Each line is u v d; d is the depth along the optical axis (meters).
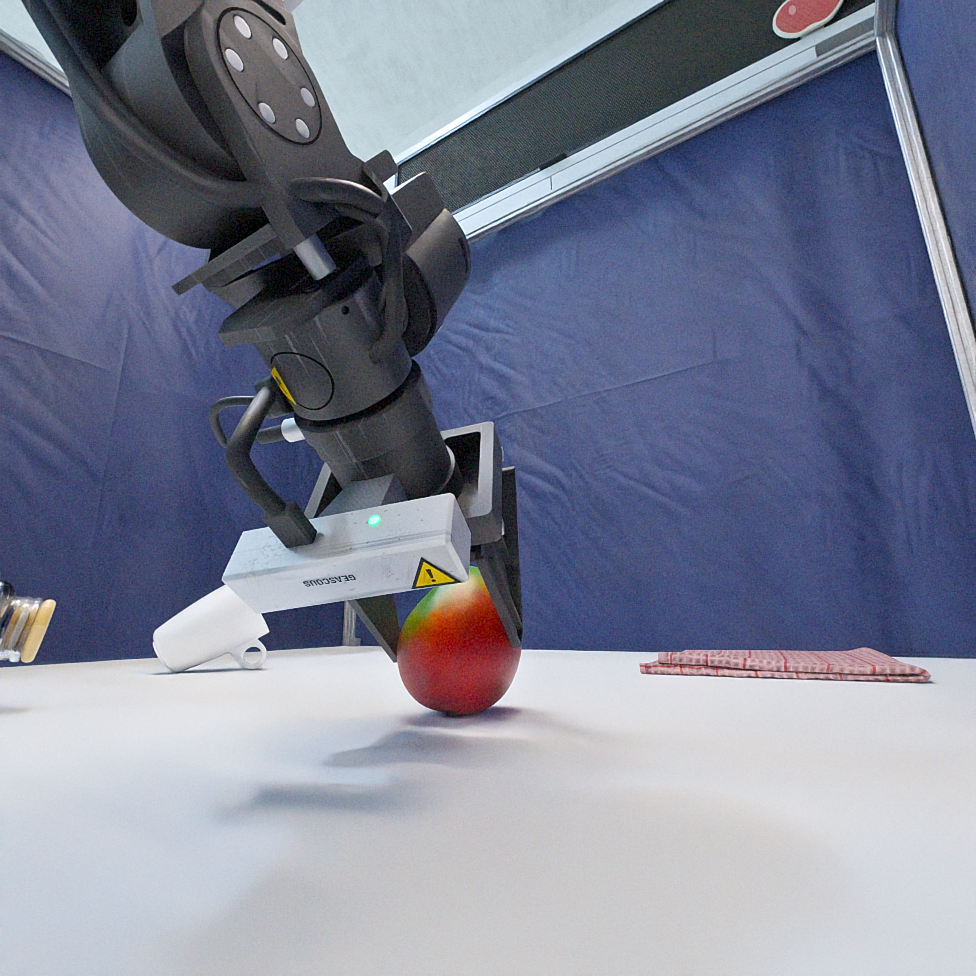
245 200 0.159
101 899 0.105
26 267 0.795
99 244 0.884
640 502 0.896
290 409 0.230
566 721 0.281
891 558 0.695
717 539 0.812
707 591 0.807
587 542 0.929
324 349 0.194
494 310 1.161
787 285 0.826
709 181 0.939
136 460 0.888
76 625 0.783
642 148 1.001
